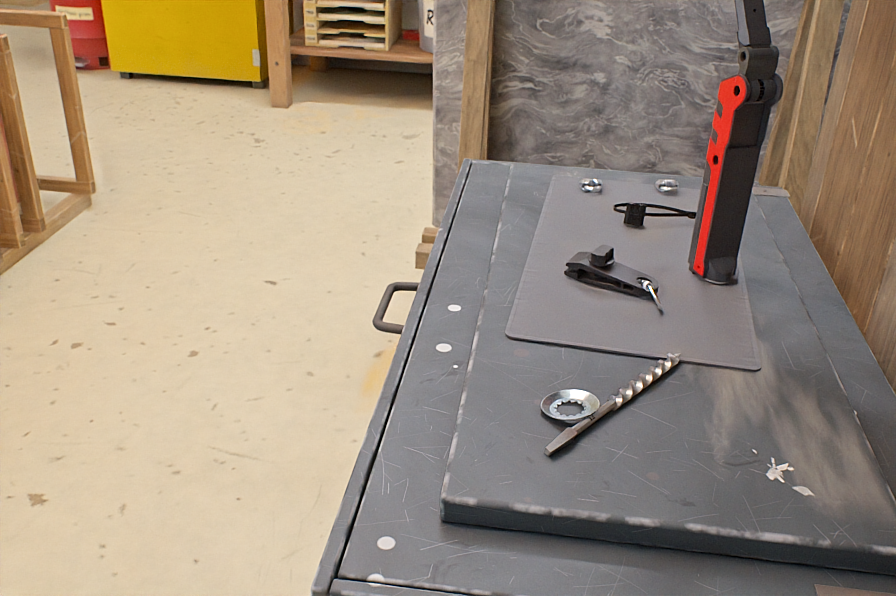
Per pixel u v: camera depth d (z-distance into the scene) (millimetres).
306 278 2040
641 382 747
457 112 1721
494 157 1767
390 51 3180
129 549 1277
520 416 715
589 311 866
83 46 3520
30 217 2089
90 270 2036
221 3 3229
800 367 796
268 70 3420
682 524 612
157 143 2820
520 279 928
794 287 935
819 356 814
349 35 3285
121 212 2332
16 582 1215
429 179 2627
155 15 3282
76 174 2301
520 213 1085
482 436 689
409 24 3638
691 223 1068
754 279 948
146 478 1413
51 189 2332
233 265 2085
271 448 1491
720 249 919
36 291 1939
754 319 871
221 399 1610
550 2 1571
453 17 1611
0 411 1554
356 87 3484
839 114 1188
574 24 1588
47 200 2384
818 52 1448
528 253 985
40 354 1719
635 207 1042
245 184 2539
